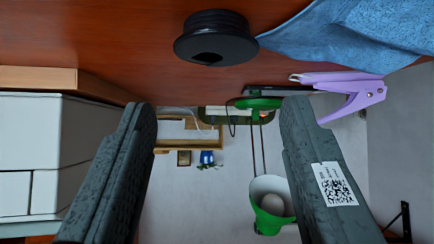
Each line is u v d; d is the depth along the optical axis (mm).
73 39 189
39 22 161
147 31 171
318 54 195
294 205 89
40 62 260
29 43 202
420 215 656
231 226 2136
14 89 291
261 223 489
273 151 2203
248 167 2175
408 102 687
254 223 2128
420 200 654
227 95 512
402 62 140
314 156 78
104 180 77
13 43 204
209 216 2123
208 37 135
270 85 385
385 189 766
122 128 95
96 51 218
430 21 114
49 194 284
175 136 2131
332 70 282
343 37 159
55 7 140
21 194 281
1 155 282
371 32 122
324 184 70
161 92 475
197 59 186
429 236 635
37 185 283
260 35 172
